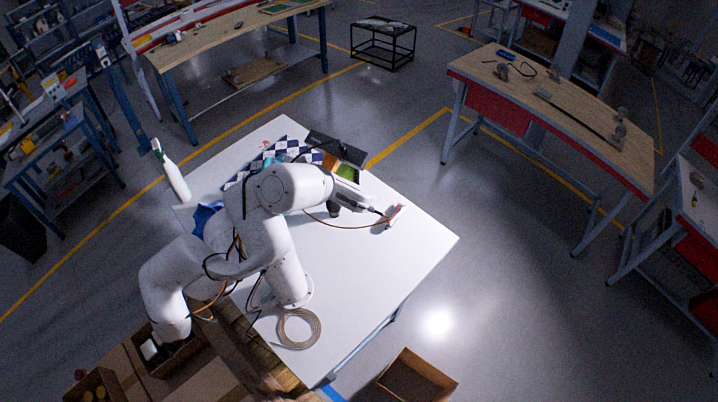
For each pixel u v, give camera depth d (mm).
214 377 831
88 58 2656
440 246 909
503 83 1545
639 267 1480
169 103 2512
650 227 1543
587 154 1296
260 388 987
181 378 970
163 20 2439
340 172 647
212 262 467
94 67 3936
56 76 1380
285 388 1240
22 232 1450
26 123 1458
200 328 1117
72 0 2900
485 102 1656
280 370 1313
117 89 1894
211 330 1117
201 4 2635
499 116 1641
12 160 1265
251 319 763
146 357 907
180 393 777
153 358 929
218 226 616
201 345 1042
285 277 660
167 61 1826
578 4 1350
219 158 1137
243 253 577
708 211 934
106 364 939
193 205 995
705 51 5813
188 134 2333
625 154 1236
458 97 1822
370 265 872
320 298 809
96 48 1536
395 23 3023
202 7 2568
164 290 459
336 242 917
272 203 427
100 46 1555
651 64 4232
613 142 1260
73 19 3120
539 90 1489
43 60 3050
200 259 455
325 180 513
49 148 1414
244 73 2776
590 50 3480
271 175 423
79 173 1955
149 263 464
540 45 3441
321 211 985
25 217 1548
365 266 870
